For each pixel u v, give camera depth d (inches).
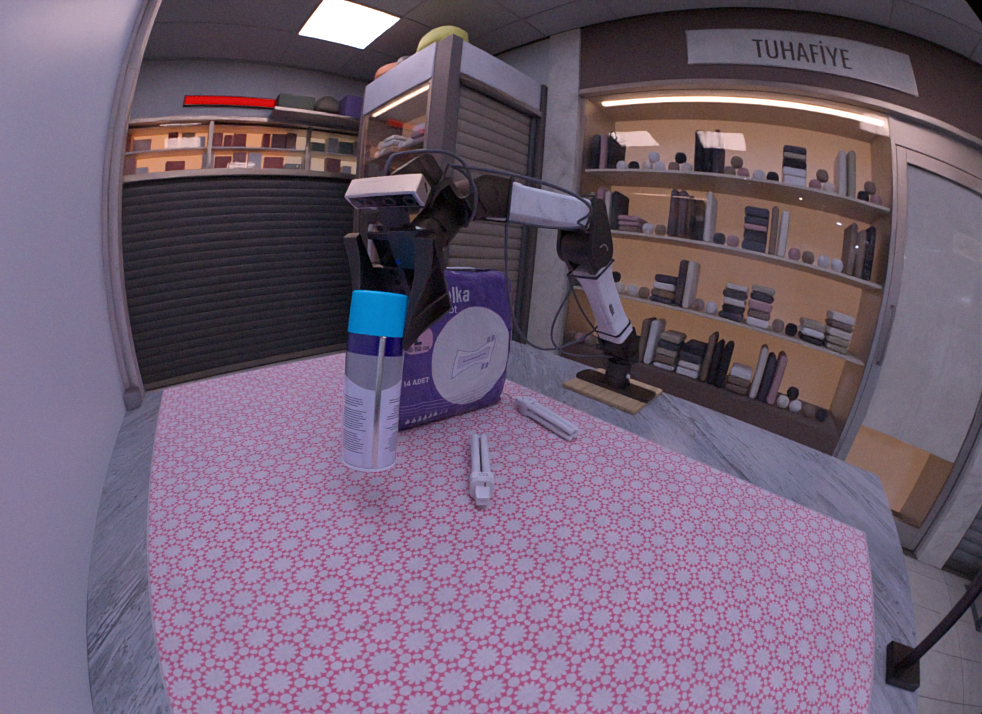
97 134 10.74
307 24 58.88
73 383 10.59
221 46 56.95
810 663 6.08
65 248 9.60
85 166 10.28
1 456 3.58
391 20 63.77
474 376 24.18
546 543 14.22
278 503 14.70
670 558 12.98
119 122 12.85
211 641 7.23
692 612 10.07
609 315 26.49
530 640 9.64
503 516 15.82
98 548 8.28
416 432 22.68
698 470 19.59
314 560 11.99
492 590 11.72
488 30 70.83
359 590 11.04
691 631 9.24
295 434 20.77
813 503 15.12
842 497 15.02
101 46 6.06
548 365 37.81
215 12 40.34
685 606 10.41
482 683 8.03
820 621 7.64
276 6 47.25
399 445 21.02
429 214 15.95
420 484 17.66
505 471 19.33
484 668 8.56
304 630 8.90
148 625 6.57
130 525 10.37
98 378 14.47
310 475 17.17
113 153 13.80
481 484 16.59
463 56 57.82
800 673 5.90
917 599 19.84
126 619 6.24
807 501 15.41
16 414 4.95
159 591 8.09
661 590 11.36
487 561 13.13
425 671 8.29
